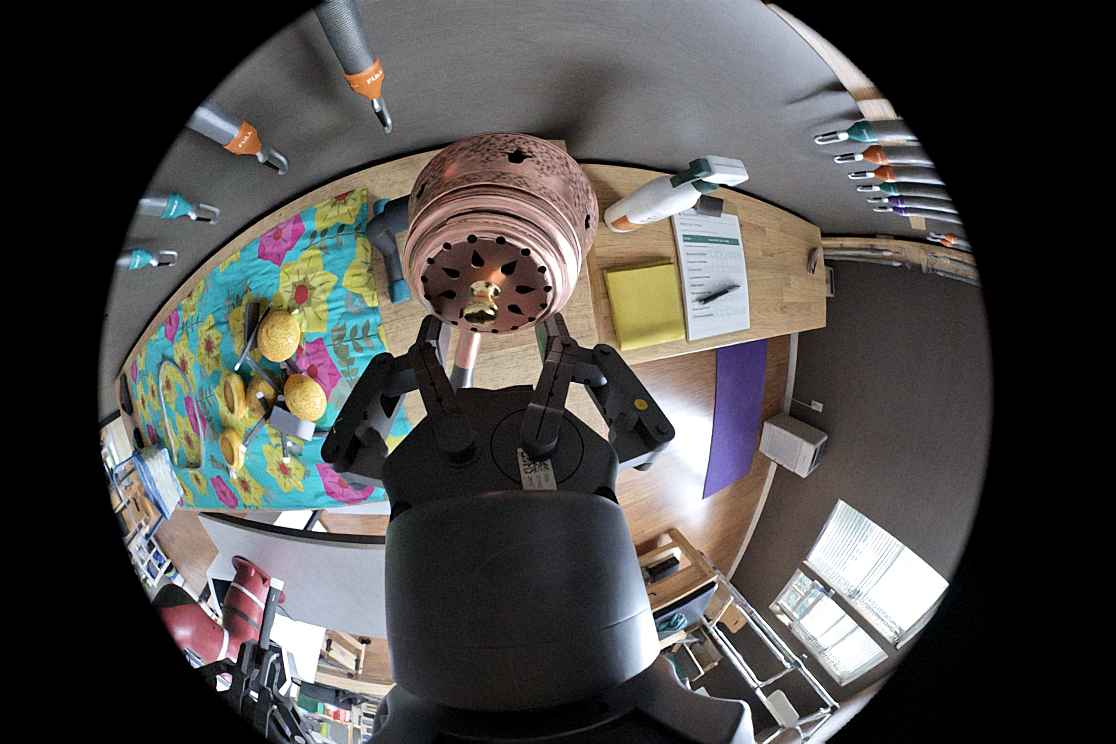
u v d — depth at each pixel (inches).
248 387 9.96
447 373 14.06
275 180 6.49
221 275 8.02
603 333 19.04
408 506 2.96
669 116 9.03
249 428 11.34
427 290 4.26
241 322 9.60
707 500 76.66
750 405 68.83
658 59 4.64
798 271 22.19
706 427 66.33
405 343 13.09
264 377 10.29
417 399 14.04
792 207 19.02
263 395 10.12
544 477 3.34
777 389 71.76
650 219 13.27
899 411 29.55
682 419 63.17
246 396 9.96
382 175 10.01
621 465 3.94
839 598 38.26
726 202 17.73
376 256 11.40
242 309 9.42
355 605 17.68
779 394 72.85
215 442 10.39
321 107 4.00
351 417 3.52
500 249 3.65
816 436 56.18
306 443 12.87
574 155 14.57
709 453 69.74
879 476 35.45
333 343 11.98
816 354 58.66
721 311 20.49
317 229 9.86
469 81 6.00
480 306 3.91
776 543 77.98
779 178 13.24
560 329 5.83
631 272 17.35
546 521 2.02
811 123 4.68
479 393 4.20
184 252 4.57
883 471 34.14
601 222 16.47
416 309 12.76
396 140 8.78
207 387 9.38
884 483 33.12
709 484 73.63
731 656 43.41
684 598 52.74
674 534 73.43
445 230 3.37
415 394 13.94
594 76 6.36
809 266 22.42
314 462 13.30
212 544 38.41
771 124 6.71
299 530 15.84
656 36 3.27
